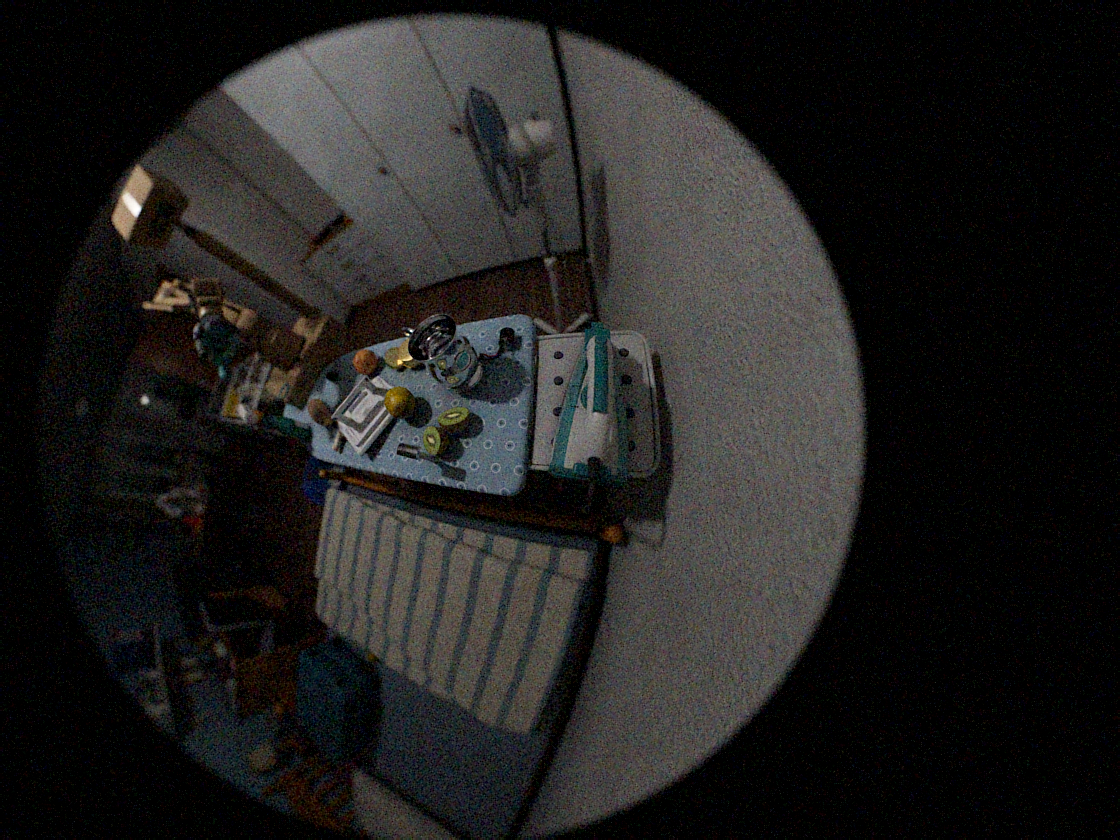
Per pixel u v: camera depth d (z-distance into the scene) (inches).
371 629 32.04
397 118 27.71
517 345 17.02
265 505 98.64
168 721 18.82
